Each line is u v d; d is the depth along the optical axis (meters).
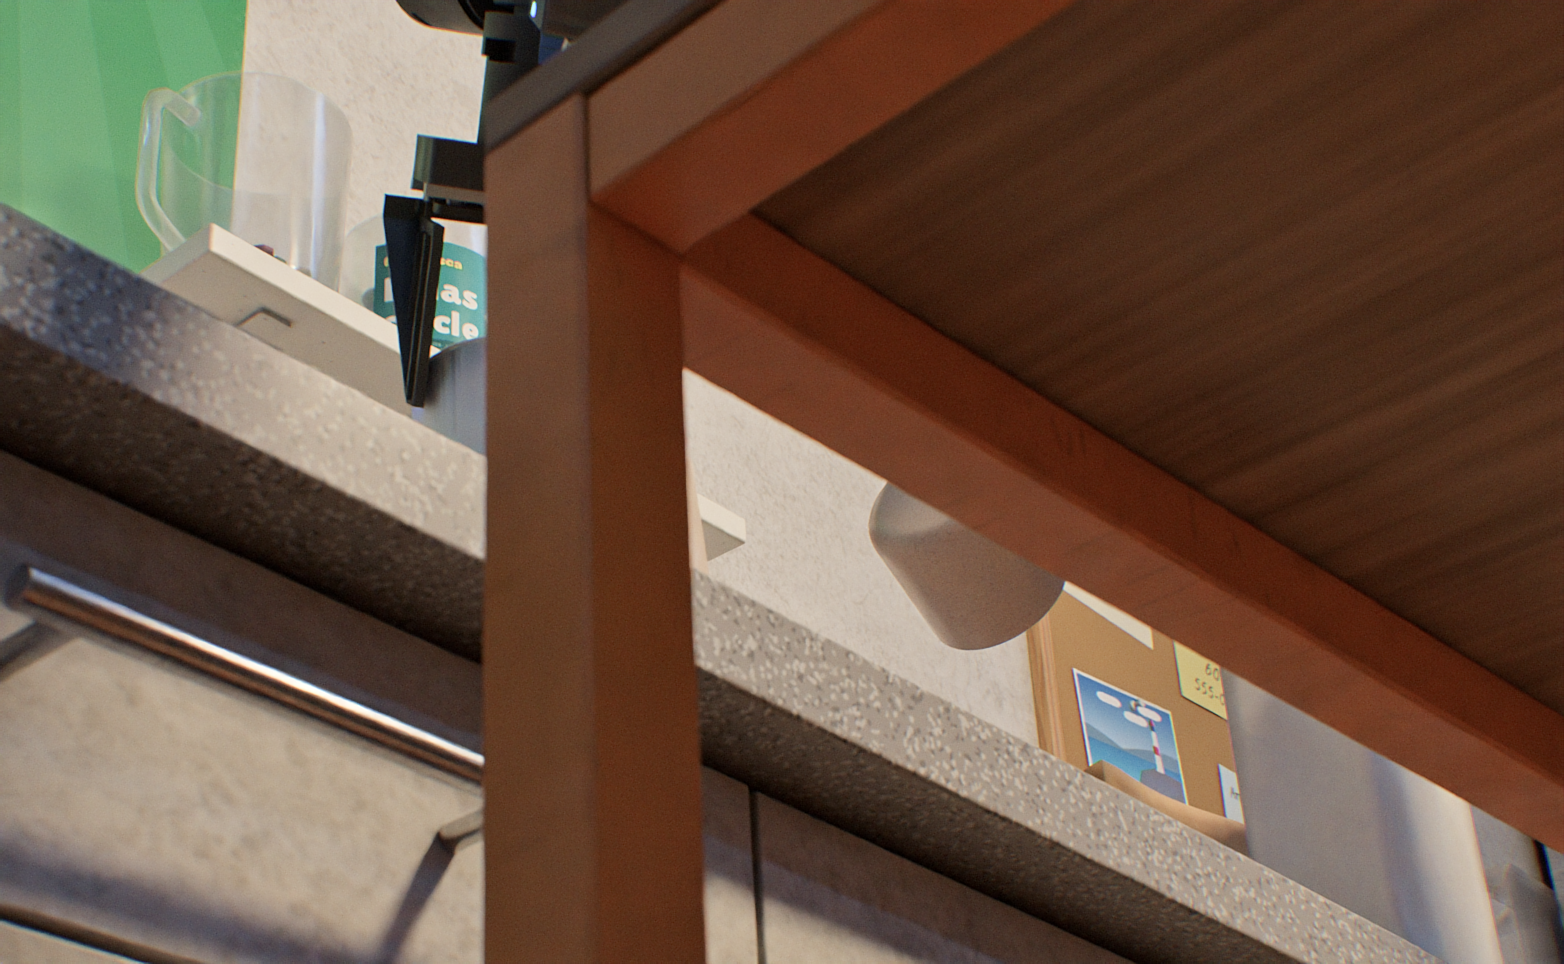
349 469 0.737
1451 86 0.605
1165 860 1.018
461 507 0.768
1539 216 0.649
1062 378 0.704
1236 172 0.629
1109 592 0.743
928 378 0.665
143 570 0.718
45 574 0.634
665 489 0.561
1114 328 0.684
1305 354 0.698
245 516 0.738
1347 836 1.289
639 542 0.547
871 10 0.529
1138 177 0.629
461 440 1.020
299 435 0.726
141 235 1.508
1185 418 0.723
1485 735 0.836
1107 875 0.986
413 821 0.763
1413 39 0.590
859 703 0.893
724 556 1.845
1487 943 1.321
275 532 0.746
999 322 0.680
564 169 0.586
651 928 0.505
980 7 0.528
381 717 0.704
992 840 0.954
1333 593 0.794
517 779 0.524
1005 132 0.612
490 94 1.047
